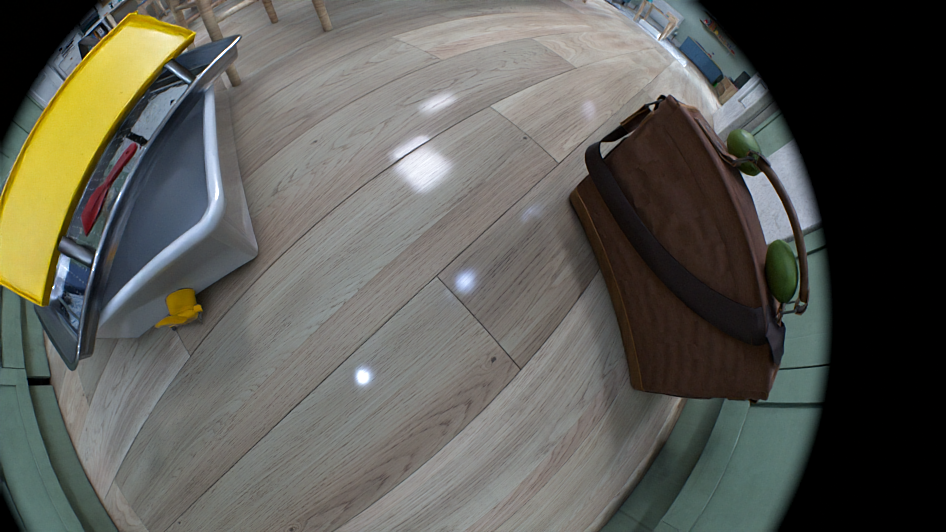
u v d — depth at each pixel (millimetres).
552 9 585
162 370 387
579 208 405
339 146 436
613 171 289
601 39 563
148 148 210
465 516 364
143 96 283
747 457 115
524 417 384
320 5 393
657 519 246
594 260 415
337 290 405
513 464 375
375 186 425
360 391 388
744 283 124
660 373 301
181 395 382
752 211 100
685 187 177
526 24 529
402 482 372
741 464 121
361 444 379
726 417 207
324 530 359
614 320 402
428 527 362
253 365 391
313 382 389
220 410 381
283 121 446
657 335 299
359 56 475
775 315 86
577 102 469
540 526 358
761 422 116
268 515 360
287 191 425
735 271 136
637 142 220
